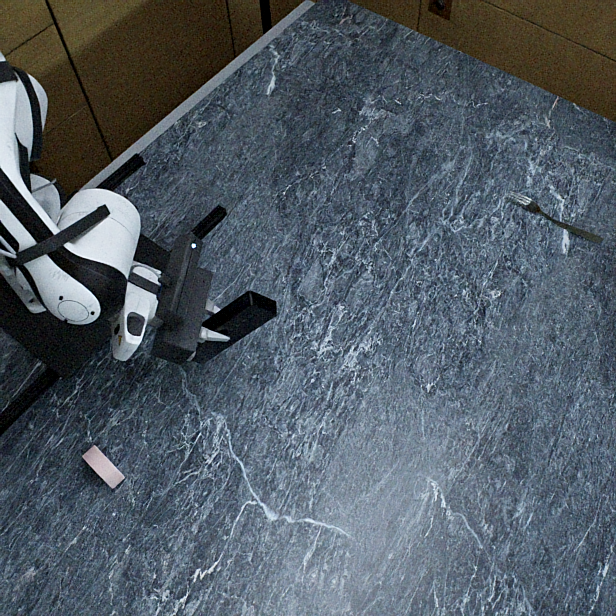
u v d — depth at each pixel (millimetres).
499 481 1038
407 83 1478
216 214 1286
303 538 1004
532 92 1454
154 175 1366
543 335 1161
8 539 1015
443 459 1058
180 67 2083
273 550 997
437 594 961
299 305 1205
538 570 973
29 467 1070
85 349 1143
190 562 992
